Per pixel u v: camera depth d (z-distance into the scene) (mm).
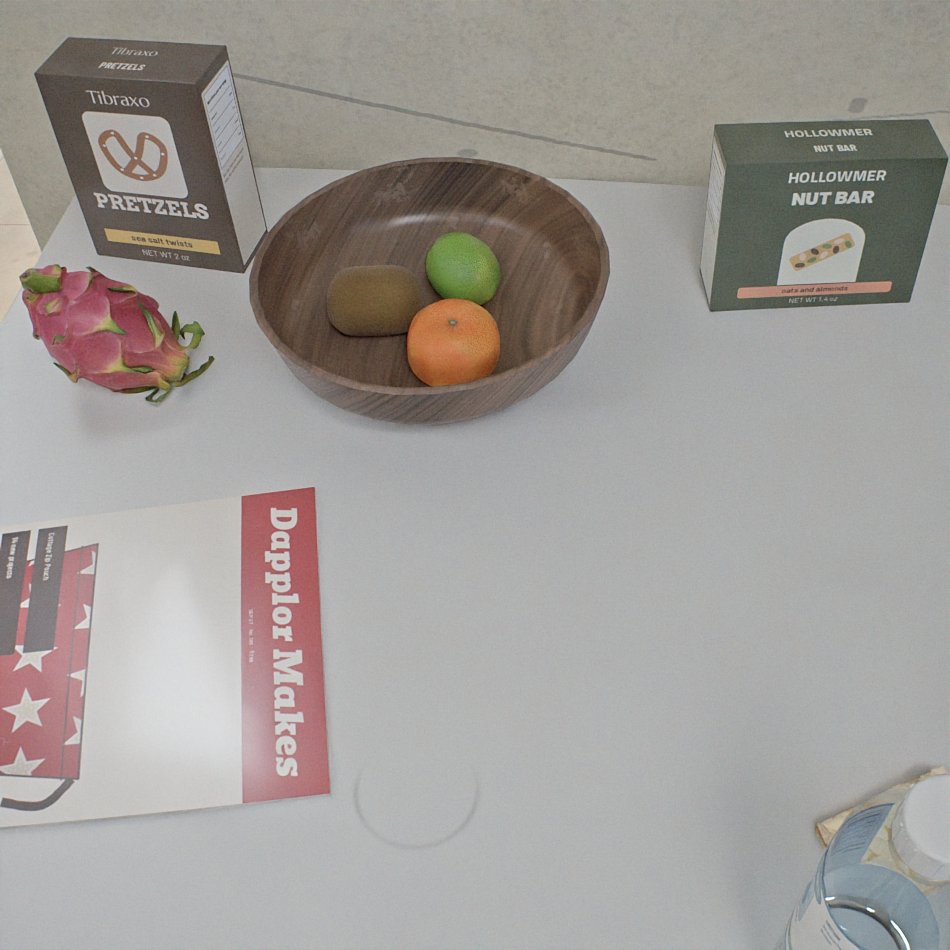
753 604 675
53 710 644
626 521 718
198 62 770
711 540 706
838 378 787
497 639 668
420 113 918
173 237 870
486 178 847
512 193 845
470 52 869
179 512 732
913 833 368
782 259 797
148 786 612
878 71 831
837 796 596
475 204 861
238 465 760
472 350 751
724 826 589
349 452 763
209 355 828
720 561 696
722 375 793
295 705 642
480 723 635
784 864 574
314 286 832
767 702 634
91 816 601
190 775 616
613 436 762
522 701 642
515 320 823
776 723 626
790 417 766
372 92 908
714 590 683
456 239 811
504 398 726
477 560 704
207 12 867
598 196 924
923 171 741
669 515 719
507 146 932
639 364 803
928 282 846
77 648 670
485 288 810
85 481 757
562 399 785
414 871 582
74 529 727
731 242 784
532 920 563
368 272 793
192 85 754
